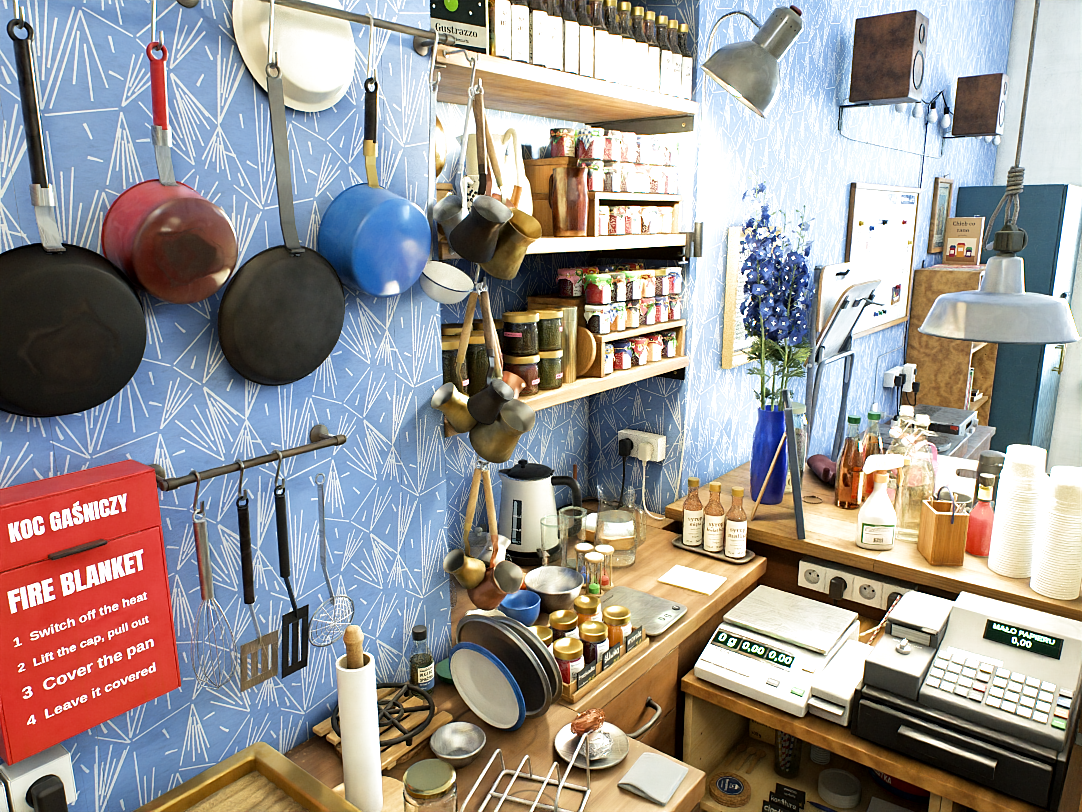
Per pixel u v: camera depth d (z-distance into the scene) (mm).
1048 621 1496
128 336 915
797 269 2039
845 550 1852
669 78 1867
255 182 1088
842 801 1730
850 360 2928
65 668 919
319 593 1273
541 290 2111
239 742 1194
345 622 1324
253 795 1015
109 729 1036
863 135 2958
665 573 1886
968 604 1563
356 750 1069
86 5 898
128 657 976
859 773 1817
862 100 2627
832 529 1977
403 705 1332
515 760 1237
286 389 1172
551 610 1682
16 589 867
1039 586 1635
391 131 1256
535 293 2093
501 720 1302
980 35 4132
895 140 3266
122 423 994
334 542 1282
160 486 994
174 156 998
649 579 1855
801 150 2528
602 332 1818
